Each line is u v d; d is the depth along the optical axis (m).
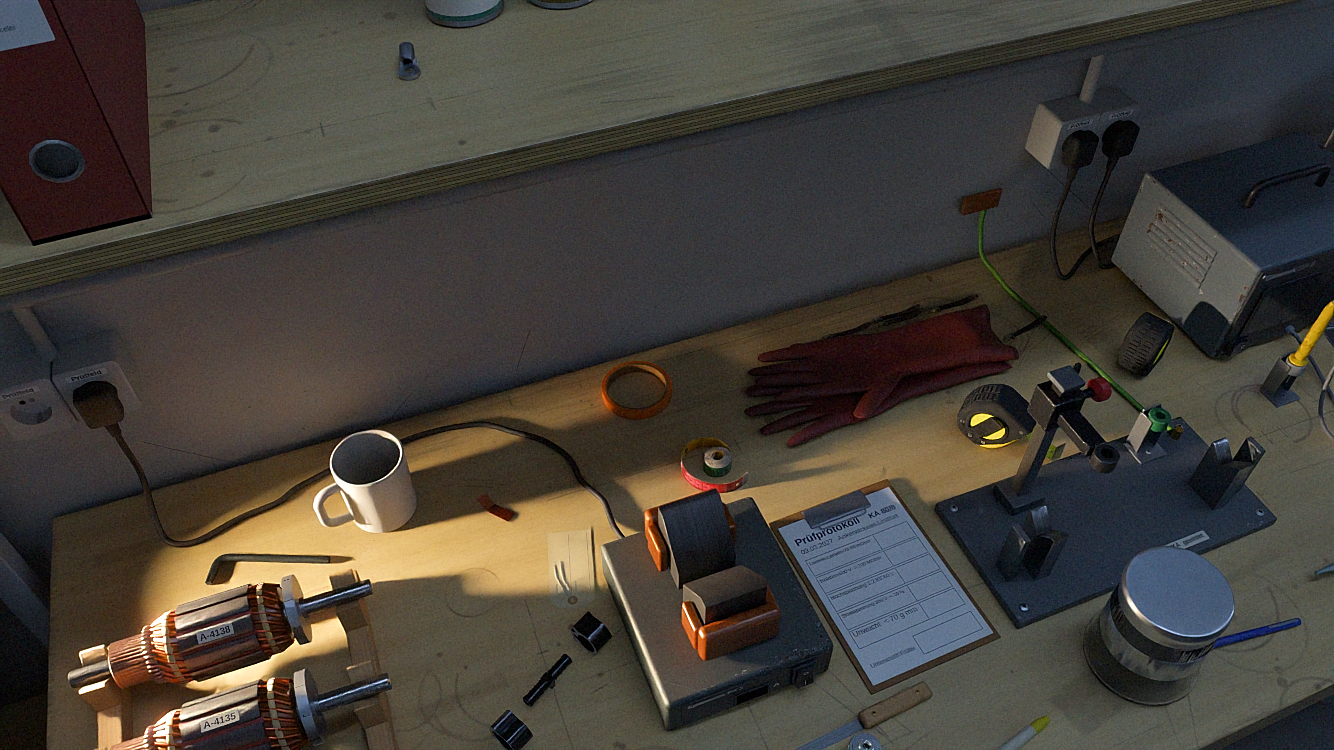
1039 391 1.037
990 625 1.070
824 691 1.024
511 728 0.972
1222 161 1.371
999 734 0.990
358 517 1.141
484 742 0.991
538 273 1.226
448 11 0.809
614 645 1.062
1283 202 1.307
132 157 0.639
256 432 1.234
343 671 1.044
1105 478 1.188
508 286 1.222
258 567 1.131
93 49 0.609
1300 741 1.833
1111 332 1.377
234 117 0.732
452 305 1.210
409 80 0.764
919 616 1.076
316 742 0.931
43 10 0.542
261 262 1.071
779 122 1.169
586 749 0.985
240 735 0.899
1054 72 1.311
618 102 0.739
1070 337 1.371
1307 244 1.248
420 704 1.018
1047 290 1.436
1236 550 1.133
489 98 0.745
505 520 1.173
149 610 1.094
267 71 0.776
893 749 0.982
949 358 1.307
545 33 0.811
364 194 0.681
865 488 1.196
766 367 1.315
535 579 1.118
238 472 1.225
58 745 0.988
